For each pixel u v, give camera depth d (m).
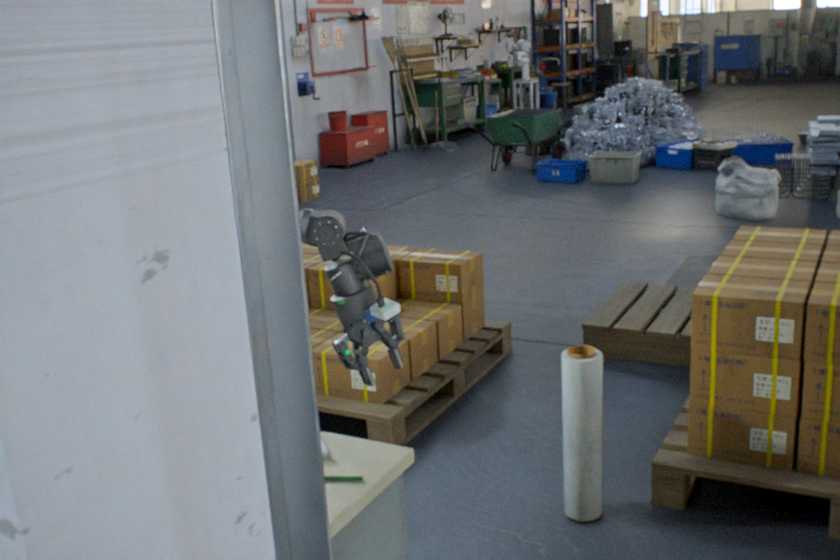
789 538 2.448
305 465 0.866
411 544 2.536
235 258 0.721
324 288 3.735
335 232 1.464
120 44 0.597
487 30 13.325
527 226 6.501
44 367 0.562
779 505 2.617
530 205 7.259
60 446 0.577
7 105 0.523
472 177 8.810
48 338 0.563
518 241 6.061
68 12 0.557
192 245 0.675
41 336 0.558
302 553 0.900
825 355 2.405
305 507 0.881
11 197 0.531
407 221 6.921
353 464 1.424
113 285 0.608
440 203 7.569
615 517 2.610
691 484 2.729
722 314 2.507
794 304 2.409
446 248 5.985
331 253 1.476
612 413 3.309
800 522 2.521
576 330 4.232
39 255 0.552
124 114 0.605
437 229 6.578
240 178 0.794
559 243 5.938
